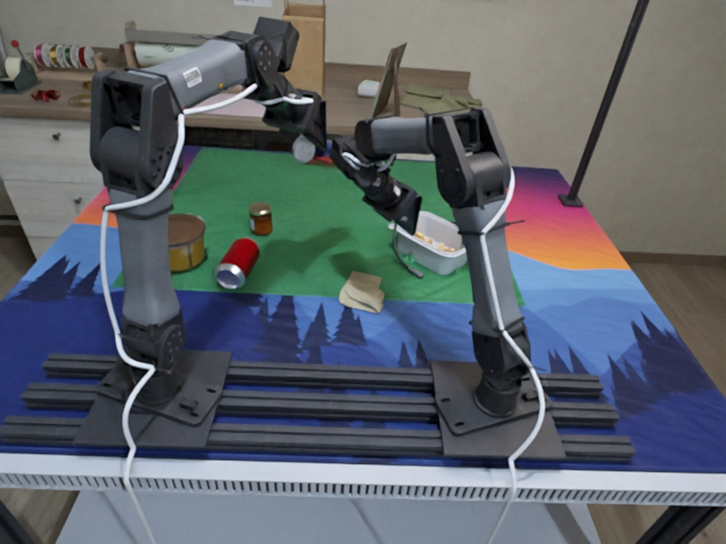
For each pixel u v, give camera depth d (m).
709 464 0.774
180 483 0.710
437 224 1.208
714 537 1.527
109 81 0.549
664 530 0.966
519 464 0.750
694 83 2.154
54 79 1.832
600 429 0.813
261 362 0.837
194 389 0.762
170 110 0.556
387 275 1.109
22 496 1.473
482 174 0.643
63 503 1.465
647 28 2.008
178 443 0.697
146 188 0.575
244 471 0.712
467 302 1.053
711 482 0.752
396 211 0.944
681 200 2.527
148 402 0.729
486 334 0.707
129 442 0.659
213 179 1.417
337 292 1.048
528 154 2.340
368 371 0.840
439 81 2.095
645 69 2.110
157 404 0.731
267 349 0.903
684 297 2.529
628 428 0.819
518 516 1.298
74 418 0.723
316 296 1.034
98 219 1.208
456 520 1.278
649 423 0.830
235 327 0.942
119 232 0.614
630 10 1.964
